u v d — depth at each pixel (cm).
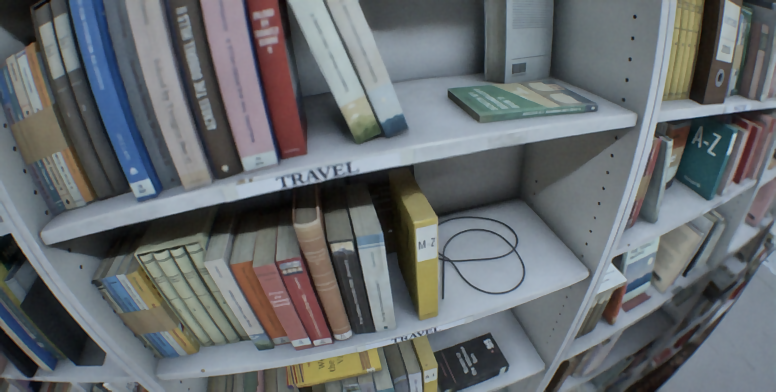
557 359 68.3
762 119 57.2
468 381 68.3
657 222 56.0
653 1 28.4
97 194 27.5
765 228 104.7
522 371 71.3
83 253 31.1
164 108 23.2
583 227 52.9
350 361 56.1
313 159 30.3
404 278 54.2
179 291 37.4
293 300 38.8
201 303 40.3
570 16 43.5
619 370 105.6
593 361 88.6
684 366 60.9
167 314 37.9
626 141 39.7
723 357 48.8
